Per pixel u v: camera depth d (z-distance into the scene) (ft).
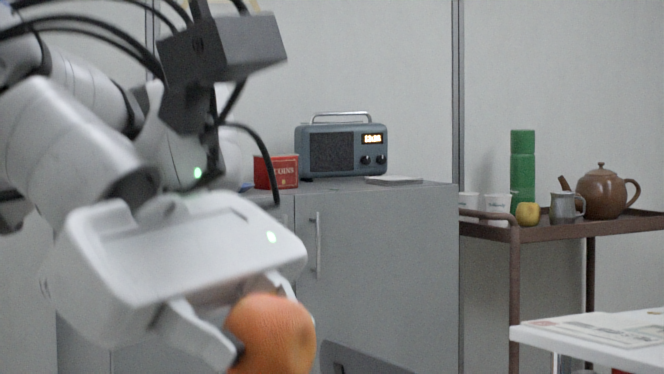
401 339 13.401
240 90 3.238
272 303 2.994
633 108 16.274
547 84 15.689
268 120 14.172
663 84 16.456
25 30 3.165
